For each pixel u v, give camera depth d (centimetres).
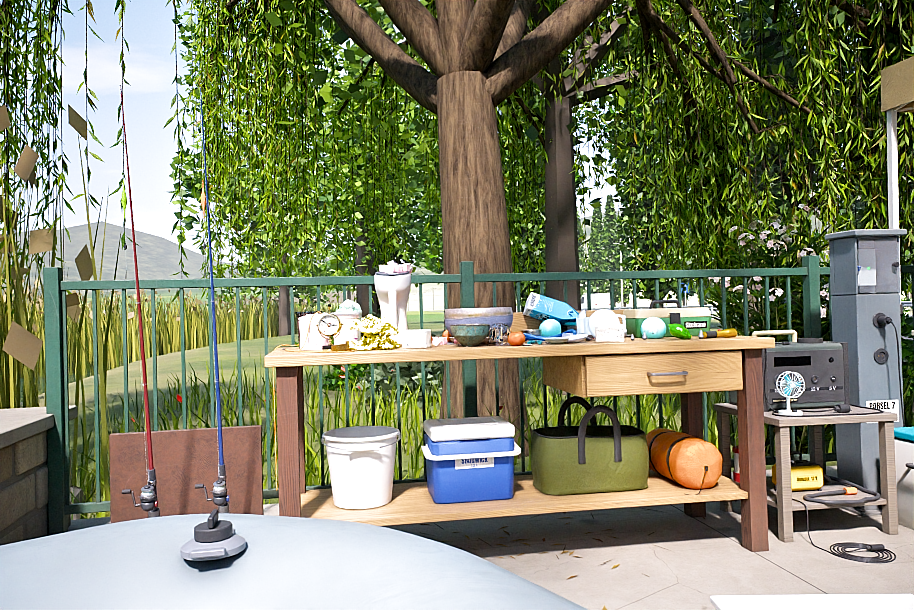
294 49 756.4
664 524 318.5
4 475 276.5
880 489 331.8
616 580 255.3
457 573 66.8
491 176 497.3
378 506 273.5
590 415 283.0
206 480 298.0
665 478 307.6
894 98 347.7
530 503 273.4
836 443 346.3
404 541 74.2
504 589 64.4
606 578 257.4
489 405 482.2
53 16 712.3
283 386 251.4
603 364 269.4
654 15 630.9
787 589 245.1
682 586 248.9
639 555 280.1
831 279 346.3
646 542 295.1
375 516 261.7
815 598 219.9
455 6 497.8
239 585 68.0
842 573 258.7
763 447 282.3
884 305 332.9
